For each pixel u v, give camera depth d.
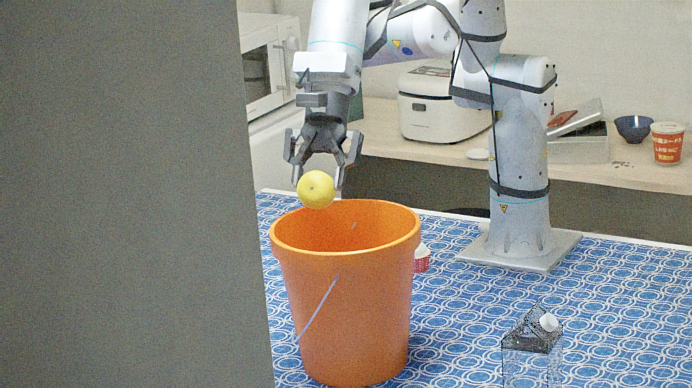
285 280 2.239
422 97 3.759
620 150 3.629
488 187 4.201
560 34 3.883
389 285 2.188
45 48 1.119
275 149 3.569
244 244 1.418
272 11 4.399
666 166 3.476
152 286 1.290
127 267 1.253
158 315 1.303
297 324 2.259
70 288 1.186
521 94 2.604
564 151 3.542
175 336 1.332
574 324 2.430
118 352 1.256
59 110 1.144
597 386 2.195
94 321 1.220
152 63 1.247
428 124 3.755
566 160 3.550
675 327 2.380
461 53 2.641
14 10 1.079
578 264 2.694
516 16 3.941
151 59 1.245
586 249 2.766
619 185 3.425
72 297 1.189
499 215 2.723
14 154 1.103
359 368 2.236
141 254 1.269
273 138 3.554
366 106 4.217
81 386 1.214
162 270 1.301
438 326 2.469
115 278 1.239
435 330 2.453
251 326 1.449
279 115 3.692
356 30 2.232
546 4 3.874
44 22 1.113
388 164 4.378
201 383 1.380
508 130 2.644
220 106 1.350
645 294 2.529
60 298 1.175
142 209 1.262
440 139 3.759
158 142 1.271
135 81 1.229
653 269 2.639
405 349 2.292
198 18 1.299
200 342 1.370
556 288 2.590
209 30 1.317
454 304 2.556
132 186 1.245
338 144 2.214
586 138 3.522
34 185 1.129
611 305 2.495
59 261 1.169
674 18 3.669
